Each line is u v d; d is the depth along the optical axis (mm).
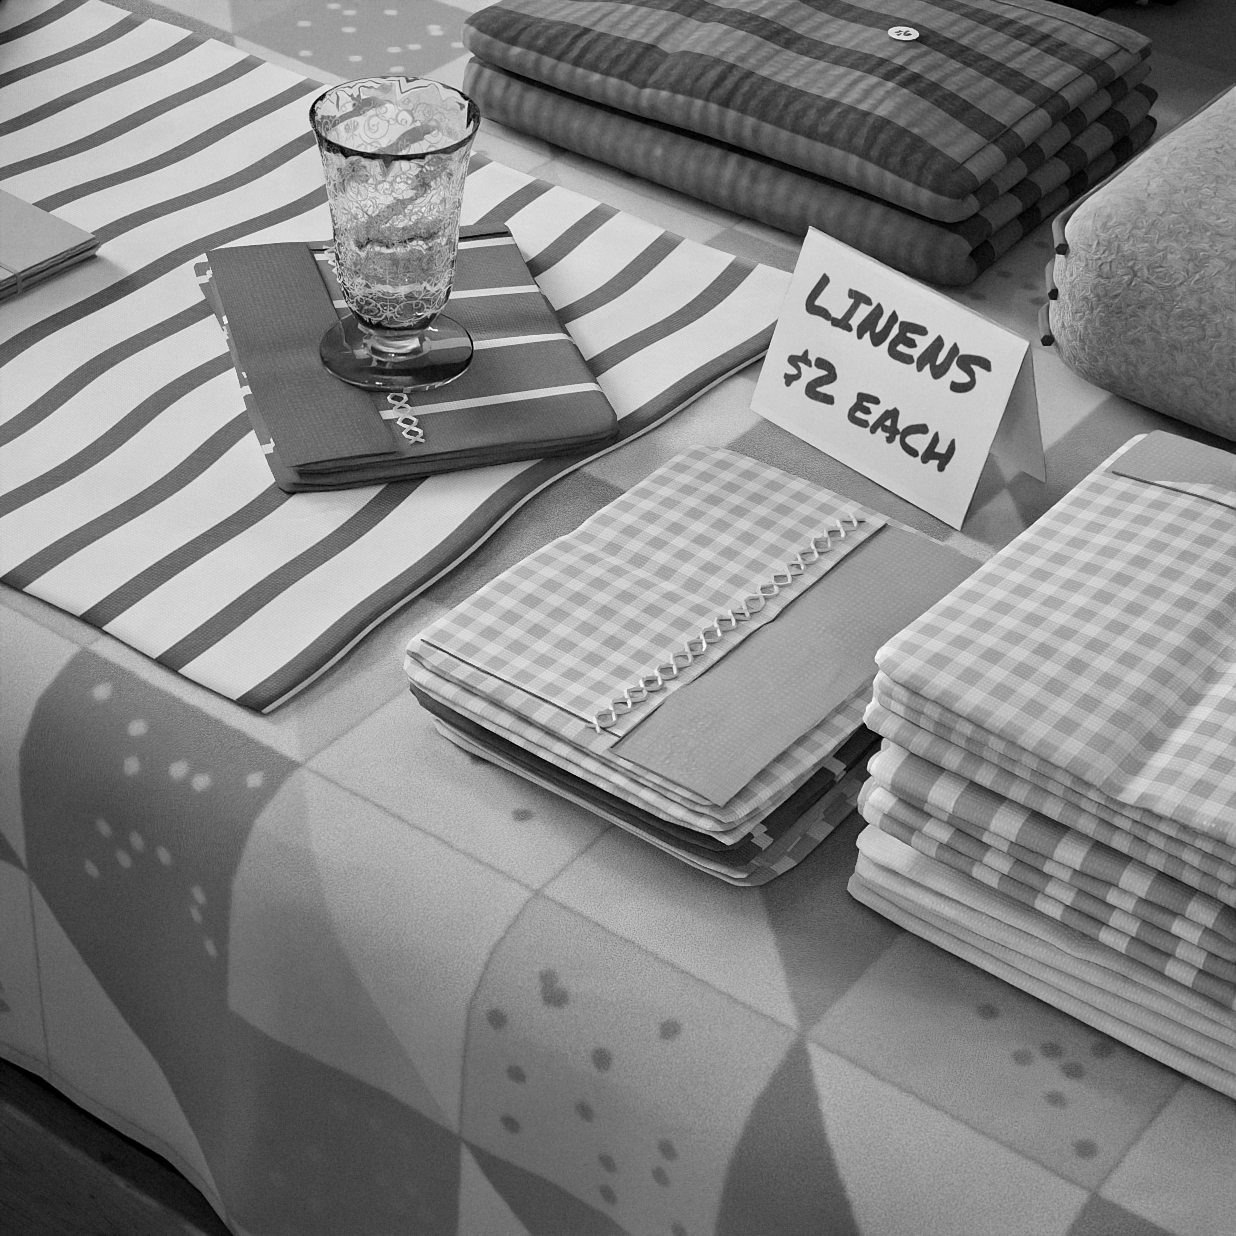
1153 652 1107
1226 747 1065
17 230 1571
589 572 1277
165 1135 1361
